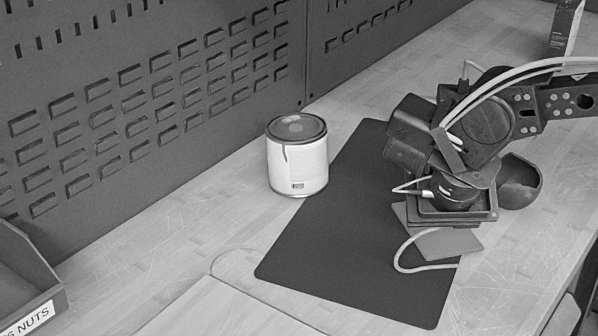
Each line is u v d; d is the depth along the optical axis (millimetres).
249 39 1043
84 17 782
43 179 807
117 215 939
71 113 815
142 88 896
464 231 929
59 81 785
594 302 2128
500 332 792
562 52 1360
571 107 634
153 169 967
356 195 1011
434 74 1368
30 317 676
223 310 798
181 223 958
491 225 960
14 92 741
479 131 662
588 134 1175
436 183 753
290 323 781
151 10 862
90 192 884
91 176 876
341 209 982
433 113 727
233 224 957
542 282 863
